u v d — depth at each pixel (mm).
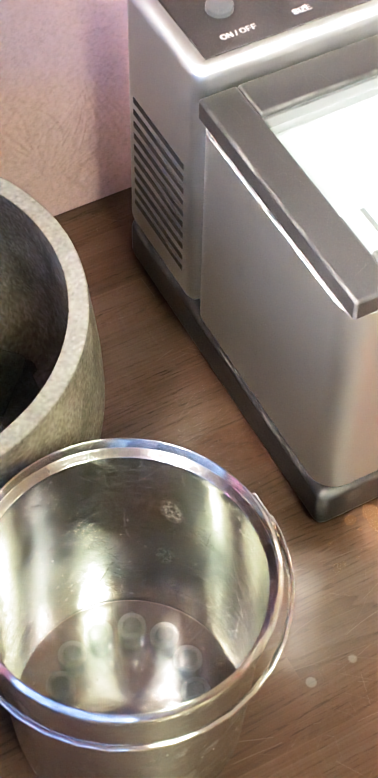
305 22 987
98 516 962
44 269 1077
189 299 1156
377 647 1032
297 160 1037
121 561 1009
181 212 1083
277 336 1003
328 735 993
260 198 939
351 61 993
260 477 1116
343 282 877
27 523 923
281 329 992
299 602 1053
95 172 1263
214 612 1011
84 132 1220
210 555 964
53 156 1223
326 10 995
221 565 961
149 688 1008
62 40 1132
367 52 999
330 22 992
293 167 934
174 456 914
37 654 1023
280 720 999
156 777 899
